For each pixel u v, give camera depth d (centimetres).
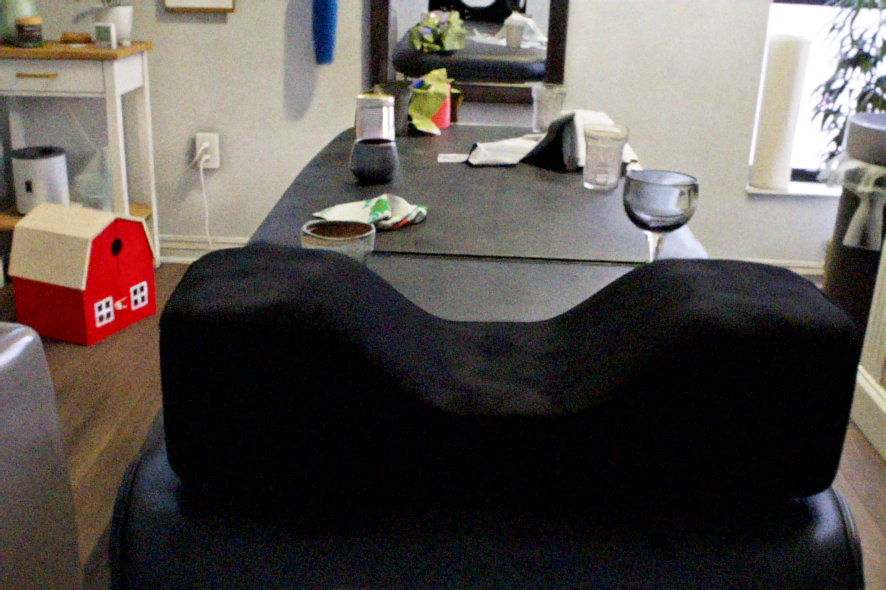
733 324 71.6
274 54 314.3
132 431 222.4
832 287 271.1
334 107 319.7
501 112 318.0
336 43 312.3
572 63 311.5
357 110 190.6
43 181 304.5
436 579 69.5
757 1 302.1
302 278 76.8
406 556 70.4
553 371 78.7
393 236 141.6
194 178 330.1
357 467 72.4
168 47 314.8
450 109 229.4
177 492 75.5
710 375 70.8
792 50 307.1
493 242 140.5
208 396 70.8
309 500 75.0
